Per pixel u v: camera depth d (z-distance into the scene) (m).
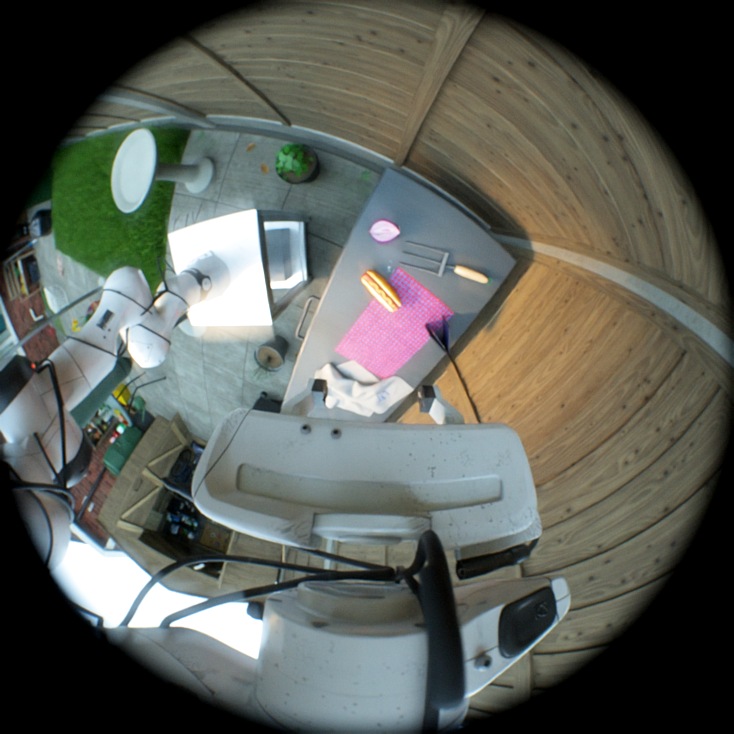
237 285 0.591
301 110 0.376
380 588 0.066
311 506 0.078
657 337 0.149
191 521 3.194
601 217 0.179
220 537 3.445
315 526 0.070
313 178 0.759
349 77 0.180
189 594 0.940
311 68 0.152
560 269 0.435
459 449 0.104
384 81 0.174
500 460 0.096
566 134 0.091
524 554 0.058
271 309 0.670
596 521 0.164
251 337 1.414
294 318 1.313
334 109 0.343
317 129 0.529
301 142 0.664
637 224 0.103
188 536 2.861
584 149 0.089
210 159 0.634
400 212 0.481
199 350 1.513
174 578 0.989
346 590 0.064
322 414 1.016
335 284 0.623
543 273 0.520
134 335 0.278
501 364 0.609
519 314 0.596
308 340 0.755
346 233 0.984
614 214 0.140
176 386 1.860
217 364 1.600
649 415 0.144
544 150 0.158
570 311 0.399
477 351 0.755
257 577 1.595
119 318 0.223
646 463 0.120
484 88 0.104
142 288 0.270
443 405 0.142
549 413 0.389
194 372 1.687
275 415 0.120
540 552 0.230
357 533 0.067
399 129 0.363
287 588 0.065
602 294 0.300
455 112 0.200
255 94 0.251
